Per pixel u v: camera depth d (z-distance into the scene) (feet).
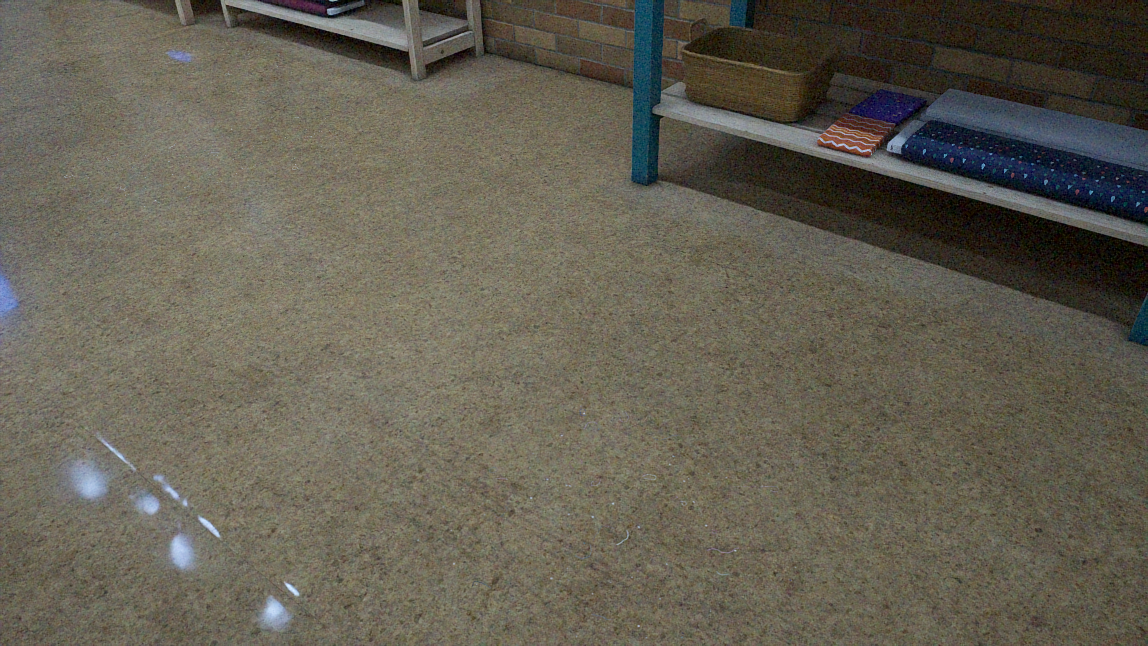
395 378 5.694
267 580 4.381
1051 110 6.938
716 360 5.782
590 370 5.722
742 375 5.648
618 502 4.770
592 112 9.346
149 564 4.475
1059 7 6.880
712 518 4.662
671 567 4.403
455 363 5.812
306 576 4.398
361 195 7.855
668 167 8.200
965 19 7.362
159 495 4.874
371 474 4.981
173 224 7.484
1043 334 5.944
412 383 5.648
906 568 4.363
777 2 8.337
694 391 5.527
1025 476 4.860
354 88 10.099
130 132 9.184
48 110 9.774
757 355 5.818
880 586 4.278
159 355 5.948
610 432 5.231
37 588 4.358
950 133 6.547
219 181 8.157
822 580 4.316
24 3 13.626
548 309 6.310
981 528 4.562
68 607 4.262
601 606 4.220
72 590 4.346
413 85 10.136
